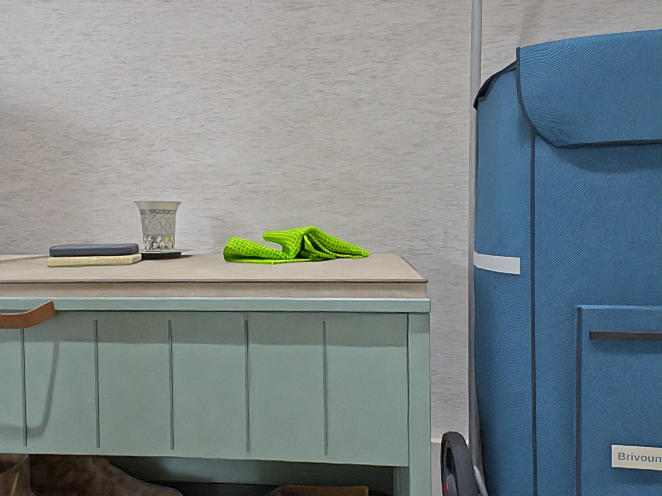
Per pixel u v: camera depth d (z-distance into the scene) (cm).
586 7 72.1
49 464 68.0
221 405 44.4
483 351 52.4
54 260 49.9
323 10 76.4
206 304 43.0
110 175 81.9
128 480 72.5
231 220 79.9
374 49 75.8
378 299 41.3
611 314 41.5
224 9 78.2
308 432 43.6
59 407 46.2
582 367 42.0
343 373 42.9
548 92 41.6
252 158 79.0
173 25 79.3
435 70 75.0
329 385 43.1
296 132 77.9
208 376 44.4
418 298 41.2
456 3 74.1
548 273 43.7
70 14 81.2
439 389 77.6
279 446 43.9
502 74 46.6
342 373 42.9
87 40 81.1
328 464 76.2
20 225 84.2
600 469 42.5
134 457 79.9
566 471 44.6
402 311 41.0
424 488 42.2
